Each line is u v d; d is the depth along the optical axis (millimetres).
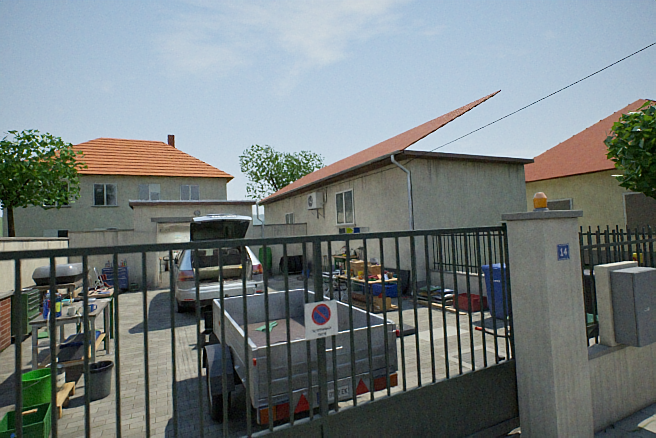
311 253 13566
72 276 7347
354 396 2060
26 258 1438
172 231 17313
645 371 2957
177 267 7314
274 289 9923
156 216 11659
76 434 2910
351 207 10607
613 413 2722
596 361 2665
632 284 2644
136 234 11377
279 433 1846
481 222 8942
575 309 2460
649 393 2964
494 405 2548
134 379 3998
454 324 5621
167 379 3955
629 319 2666
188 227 17641
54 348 1469
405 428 2205
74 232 10666
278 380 2384
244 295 1820
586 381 2466
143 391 3672
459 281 7329
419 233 2325
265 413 2345
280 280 11727
